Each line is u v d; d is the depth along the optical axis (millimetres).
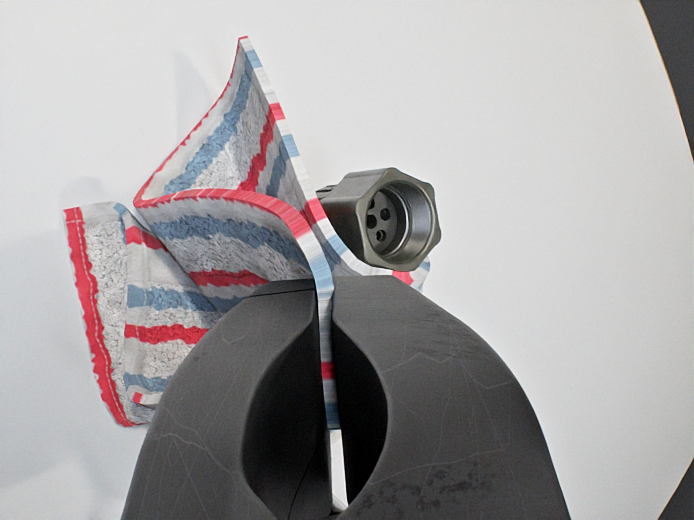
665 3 433
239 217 158
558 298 393
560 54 384
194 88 247
